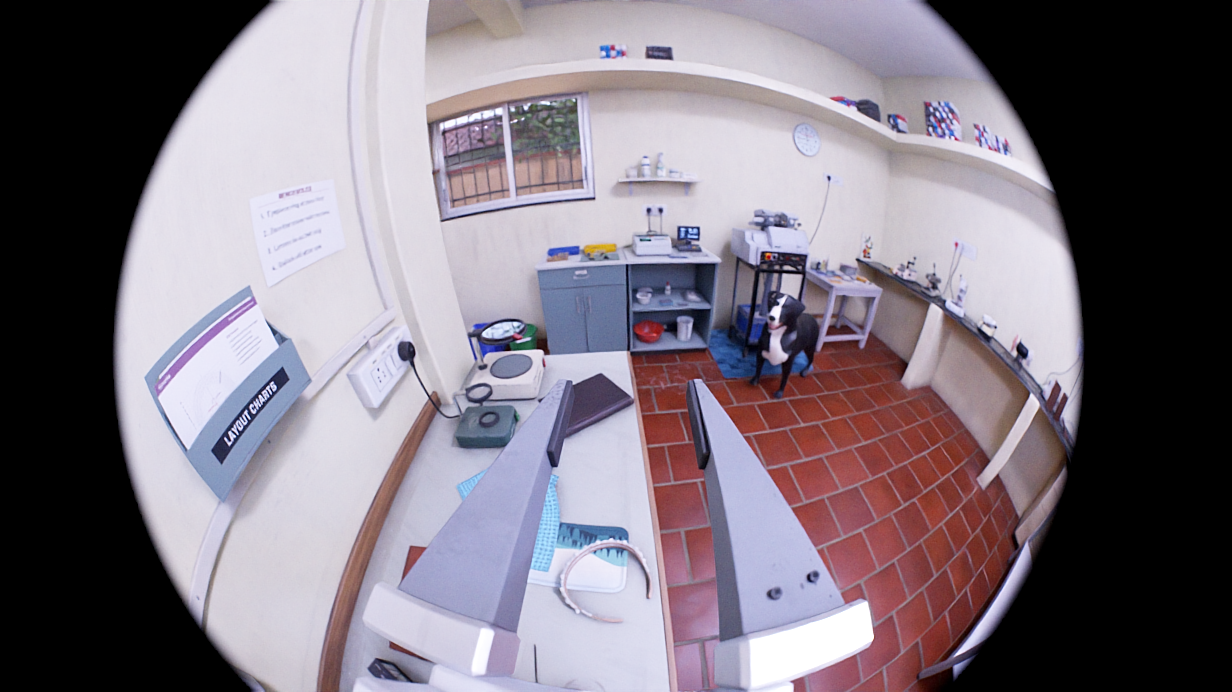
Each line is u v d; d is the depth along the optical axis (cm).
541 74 126.5
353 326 46.8
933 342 140.3
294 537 23.2
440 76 144.5
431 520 48.1
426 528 46.4
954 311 114.5
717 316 266.5
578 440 66.7
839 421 156.8
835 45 97.3
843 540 91.8
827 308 207.0
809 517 108.5
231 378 16.3
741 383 202.3
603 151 191.6
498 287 249.8
